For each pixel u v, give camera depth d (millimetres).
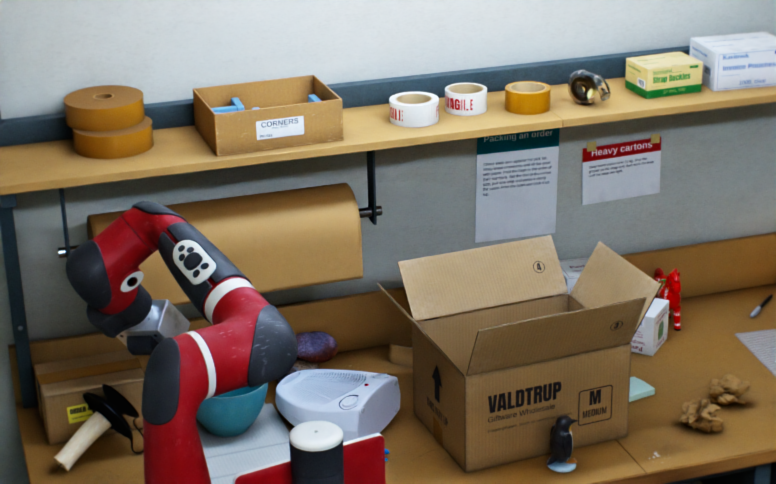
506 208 3657
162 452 2230
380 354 3614
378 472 2392
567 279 3609
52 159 3080
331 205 3231
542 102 3296
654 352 3587
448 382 3107
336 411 3171
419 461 3152
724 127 3768
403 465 3138
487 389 3050
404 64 3444
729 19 3661
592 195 3719
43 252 3341
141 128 3104
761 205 3887
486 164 3598
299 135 3122
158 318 2671
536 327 2985
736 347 3615
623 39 3592
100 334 3422
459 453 3115
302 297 3578
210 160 3057
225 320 2313
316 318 3575
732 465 3154
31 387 3381
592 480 3070
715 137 3770
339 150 3130
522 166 3629
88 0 3173
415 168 3547
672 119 3713
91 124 3085
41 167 3036
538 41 3526
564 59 3522
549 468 3117
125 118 3100
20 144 3173
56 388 3227
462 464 3109
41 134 3179
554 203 3694
